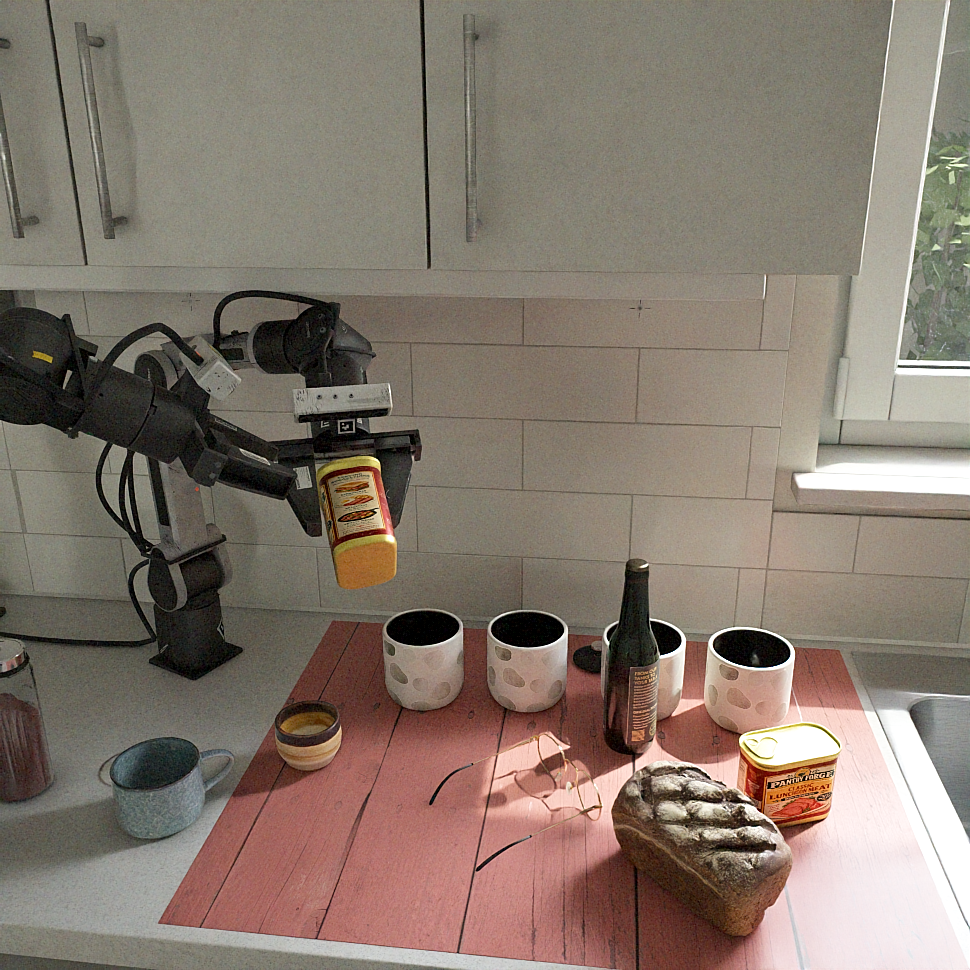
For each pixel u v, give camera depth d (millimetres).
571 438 1309
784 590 1345
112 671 1294
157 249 959
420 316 1278
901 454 1354
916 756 1106
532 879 934
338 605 1445
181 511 1230
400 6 855
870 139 843
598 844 978
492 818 1016
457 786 1065
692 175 872
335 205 922
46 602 1482
